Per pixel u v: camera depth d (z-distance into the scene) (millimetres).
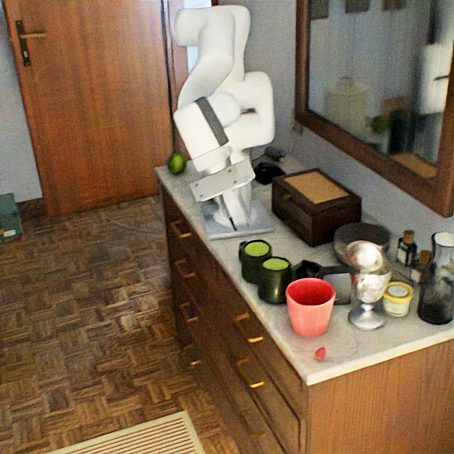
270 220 1813
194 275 2049
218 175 1249
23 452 2212
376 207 1837
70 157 3640
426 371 1422
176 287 2374
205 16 1402
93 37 3389
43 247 3478
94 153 3690
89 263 3310
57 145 3577
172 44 3592
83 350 2688
